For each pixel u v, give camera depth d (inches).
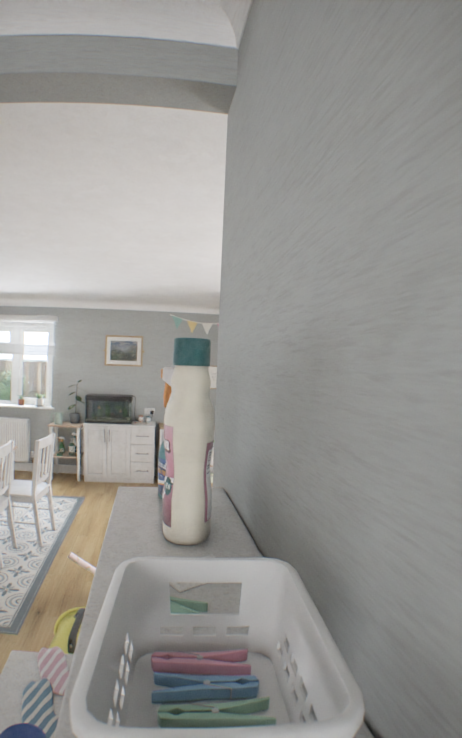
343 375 11.85
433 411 7.66
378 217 9.87
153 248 112.08
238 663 10.18
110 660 7.60
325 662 7.17
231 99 33.55
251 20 26.03
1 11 26.68
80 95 32.41
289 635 9.70
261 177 22.30
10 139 51.49
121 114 47.37
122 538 19.87
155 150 57.32
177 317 223.02
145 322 220.37
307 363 14.79
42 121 47.70
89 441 200.36
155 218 87.78
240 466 25.26
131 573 10.84
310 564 13.35
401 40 8.10
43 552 118.40
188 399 19.74
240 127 29.22
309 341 14.66
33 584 98.51
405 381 8.70
